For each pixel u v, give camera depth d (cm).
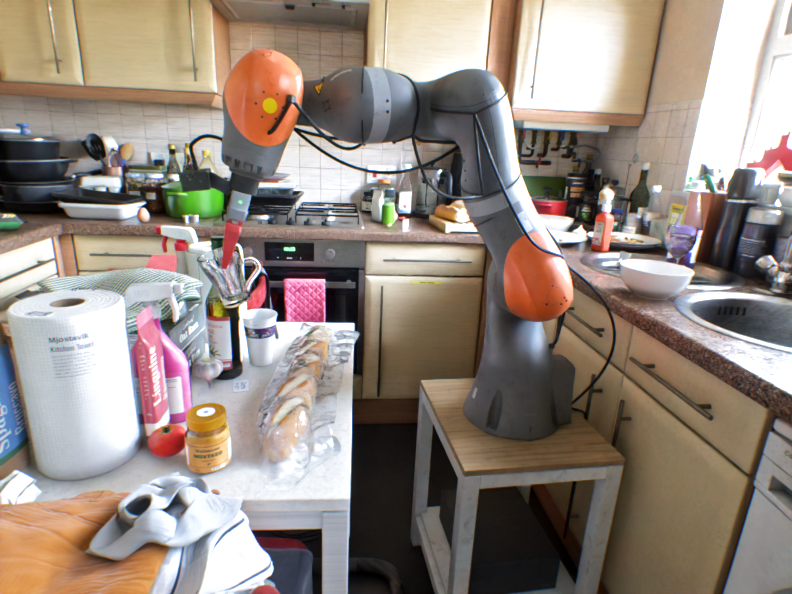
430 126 102.0
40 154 195.2
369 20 199.1
